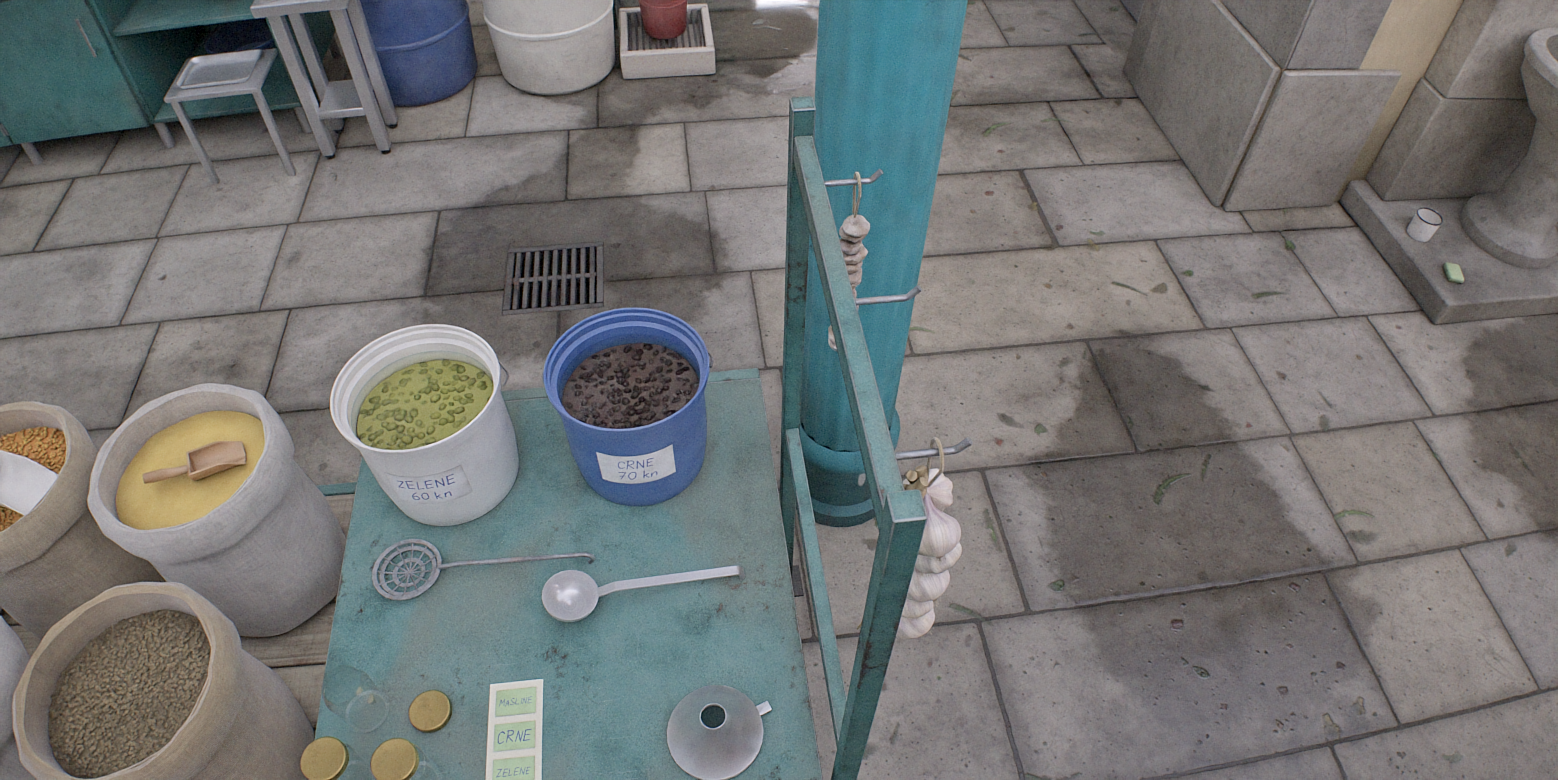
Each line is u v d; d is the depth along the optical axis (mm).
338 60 3587
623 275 2797
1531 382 2596
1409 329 2727
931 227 2975
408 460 1404
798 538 2211
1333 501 2309
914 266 1659
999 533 2233
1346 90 2717
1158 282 2830
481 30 3739
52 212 2966
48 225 2921
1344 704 1954
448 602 1482
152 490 1478
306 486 1641
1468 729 1908
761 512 1608
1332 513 2285
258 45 3386
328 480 2287
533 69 3316
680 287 2768
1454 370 2620
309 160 3151
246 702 1313
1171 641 2055
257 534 1487
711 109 3386
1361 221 3020
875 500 833
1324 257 2933
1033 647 2042
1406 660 2020
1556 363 2651
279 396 2460
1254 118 2802
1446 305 2677
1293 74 2651
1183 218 3038
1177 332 2691
